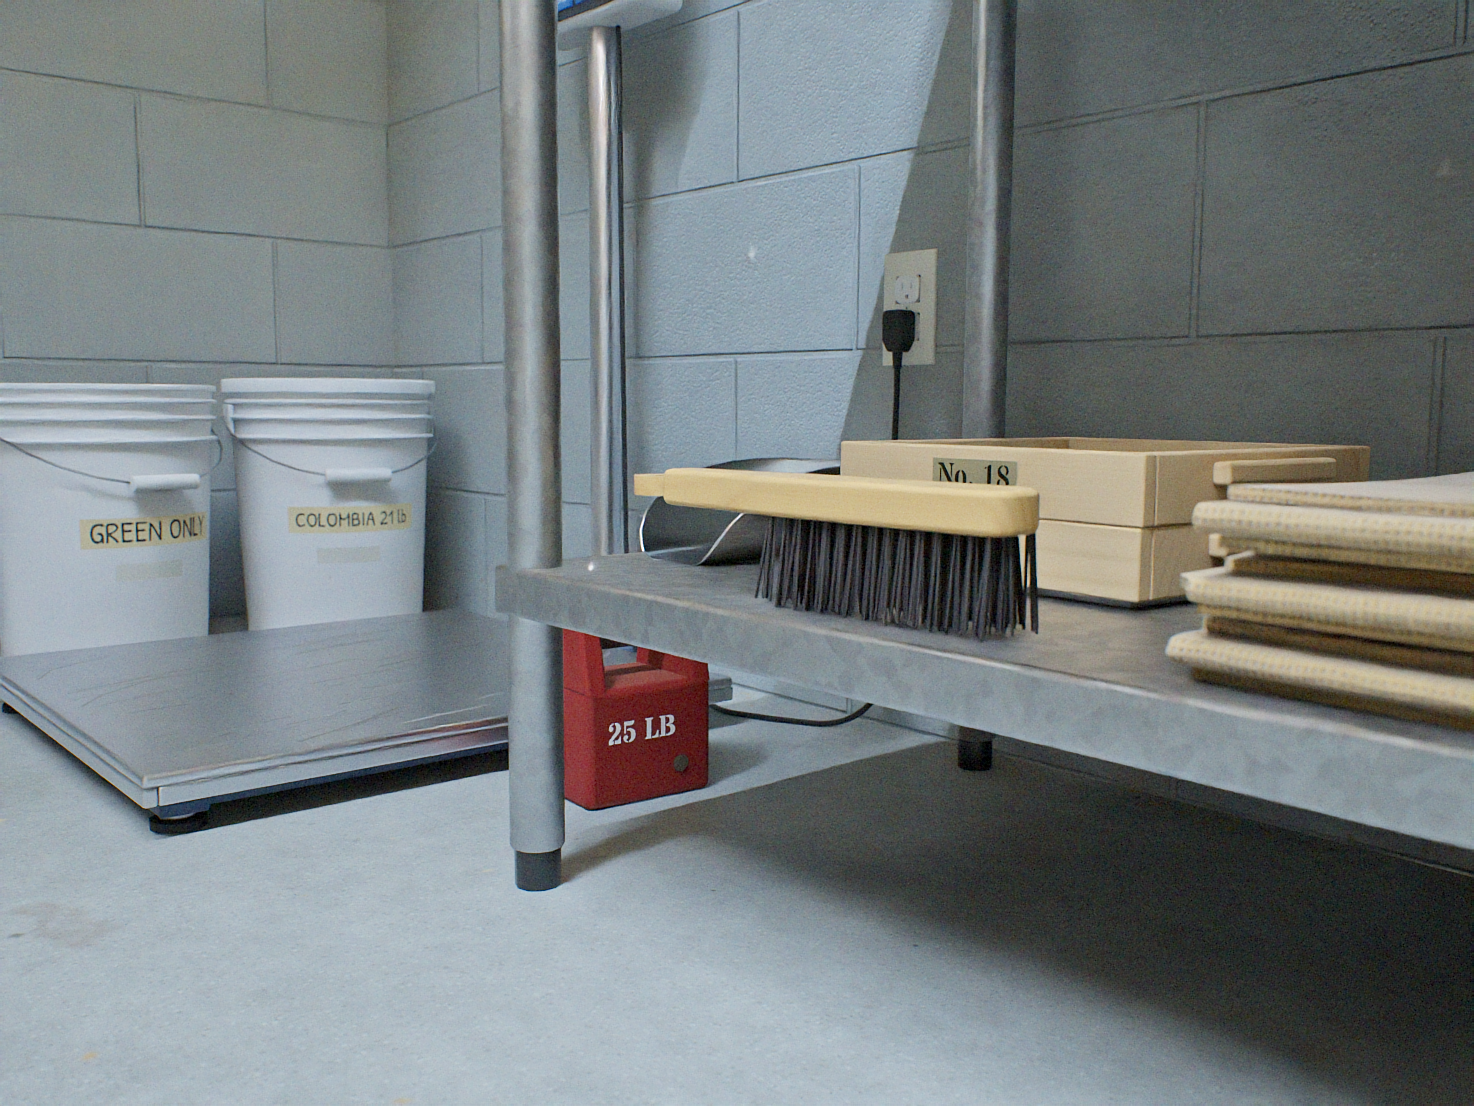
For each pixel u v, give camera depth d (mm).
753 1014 764
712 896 945
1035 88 1244
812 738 1391
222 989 792
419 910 916
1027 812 1143
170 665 1470
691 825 1103
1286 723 500
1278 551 520
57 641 1667
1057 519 780
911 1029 746
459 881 972
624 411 1628
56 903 925
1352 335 1034
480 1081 687
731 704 1545
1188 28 1122
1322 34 1036
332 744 1140
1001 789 1211
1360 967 832
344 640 1628
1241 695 534
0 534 1669
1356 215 1025
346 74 2196
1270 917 912
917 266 1364
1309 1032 745
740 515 933
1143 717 547
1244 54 1085
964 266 1323
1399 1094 679
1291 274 1068
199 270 2072
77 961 830
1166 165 1146
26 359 1926
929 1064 707
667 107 1667
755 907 925
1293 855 1038
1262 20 1072
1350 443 1041
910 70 1359
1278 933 885
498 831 1085
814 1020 757
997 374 1227
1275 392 1085
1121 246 1185
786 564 751
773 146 1523
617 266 1629
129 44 1978
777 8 1503
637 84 1712
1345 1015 766
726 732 1414
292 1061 706
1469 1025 755
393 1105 663
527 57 884
